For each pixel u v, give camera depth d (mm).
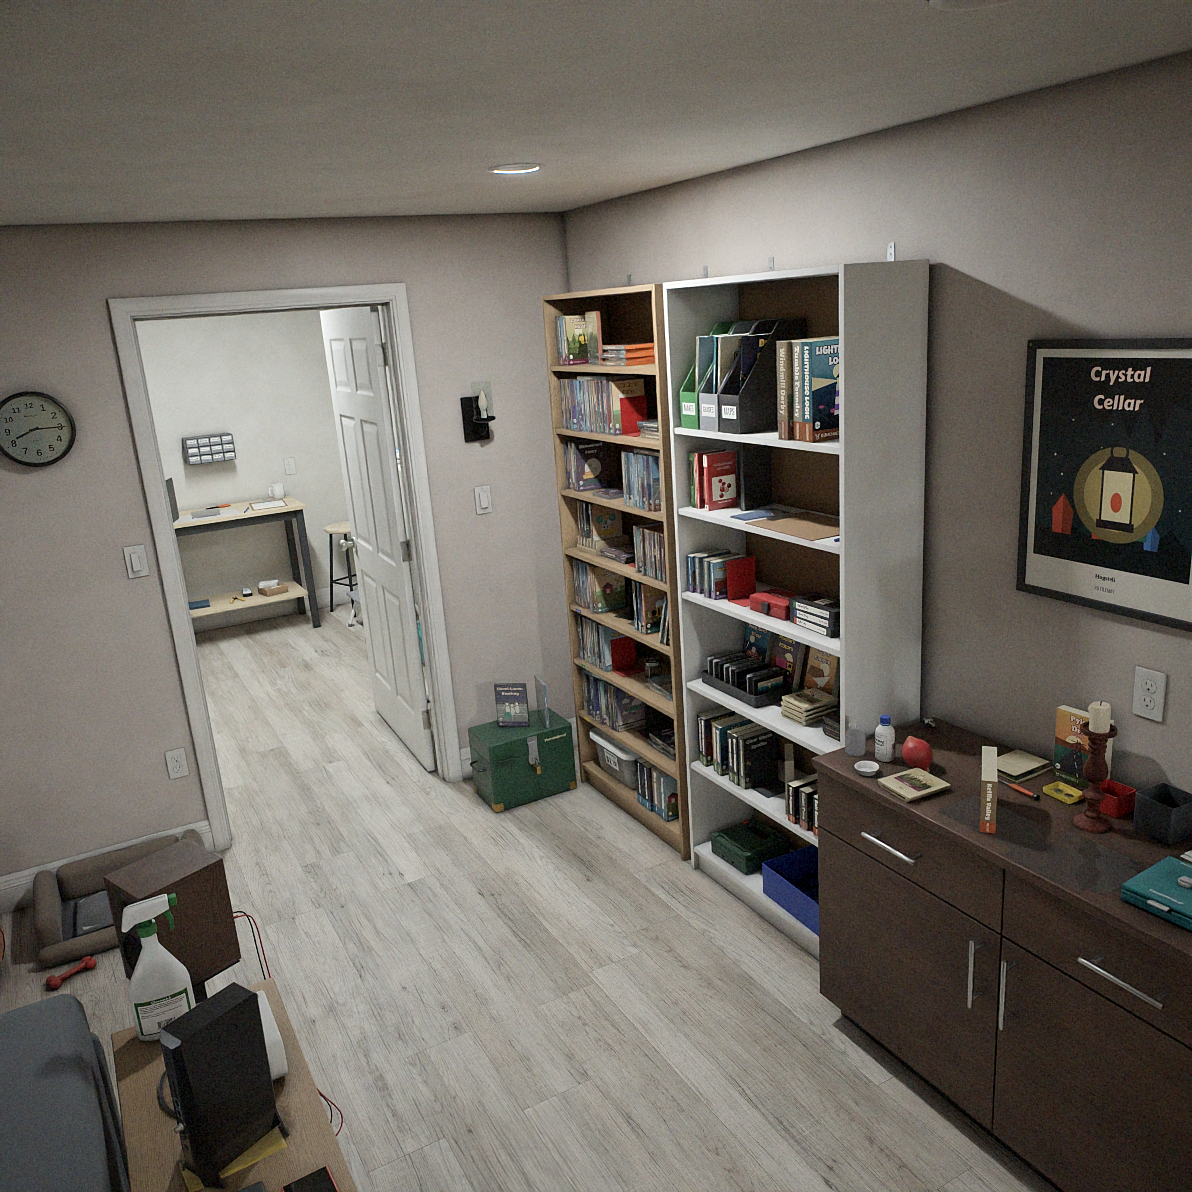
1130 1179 1987
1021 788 2360
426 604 4220
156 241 3462
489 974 3127
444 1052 2809
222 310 3607
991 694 2642
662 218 3535
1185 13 1627
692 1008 2911
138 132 1952
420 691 4434
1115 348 2138
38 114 1741
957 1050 2356
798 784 3026
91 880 3694
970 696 2708
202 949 2070
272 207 3285
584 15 1392
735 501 3219
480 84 1760
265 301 3657
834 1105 2527
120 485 3567
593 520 3904
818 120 2387
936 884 2310
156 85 1602
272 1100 1613
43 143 1990
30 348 3350
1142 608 2208
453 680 4353
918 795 2354
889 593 2701
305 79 1634
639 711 4034
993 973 2206
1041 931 2064
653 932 3276
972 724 2720
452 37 1453
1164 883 1911
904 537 2684
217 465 6828
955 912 2274
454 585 4263
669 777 3735
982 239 2398
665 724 3955
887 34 1621
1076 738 2354
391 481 4175
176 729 3836
